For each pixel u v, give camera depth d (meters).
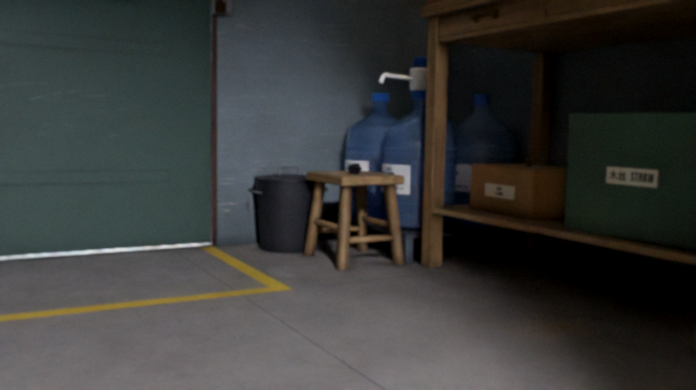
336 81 2.691
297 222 2.374
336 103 2.700
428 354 1.330
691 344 1.426
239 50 2.482
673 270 1.996
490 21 1.888
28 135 2.160
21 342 1.356
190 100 2.405
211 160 2.471
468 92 2.811
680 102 1.960
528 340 1.432
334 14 2.659
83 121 2.237
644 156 1.525
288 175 2.424
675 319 1.618
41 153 2.183
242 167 2.530
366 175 2.165
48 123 2.185
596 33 1.858
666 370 1.265
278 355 1.307
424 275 2.059
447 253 2.439
